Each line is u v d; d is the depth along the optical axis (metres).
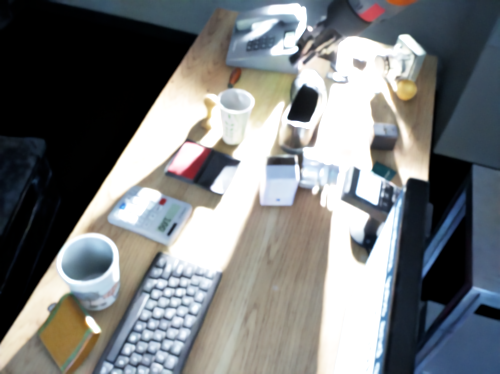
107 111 2.601
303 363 0.857
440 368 1.588
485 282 1.101
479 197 1.257
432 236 1.562
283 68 1.347
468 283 1.124
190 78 1.321
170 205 1.030
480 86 2.089
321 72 1.373
